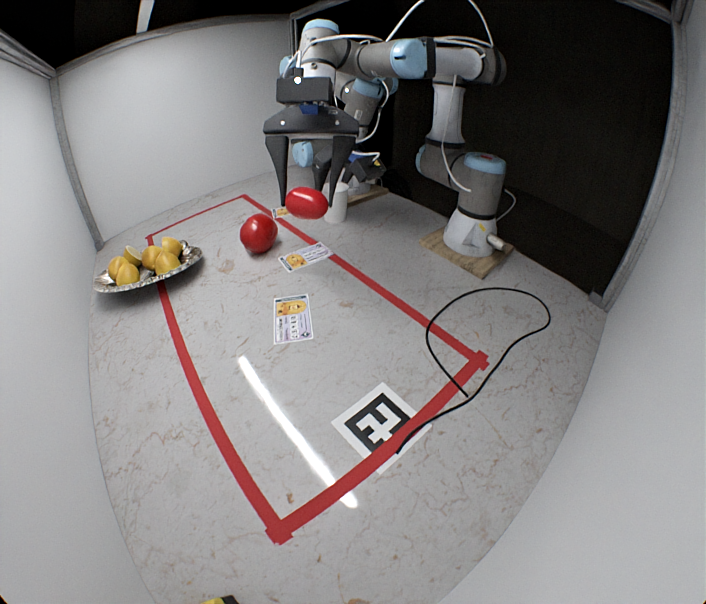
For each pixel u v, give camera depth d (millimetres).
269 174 1093
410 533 240
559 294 522
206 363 414
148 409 342
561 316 474
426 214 778
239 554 214
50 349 265
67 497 143
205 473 285
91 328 460
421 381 392
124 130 633
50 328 286
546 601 68
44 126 331
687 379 88
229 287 553
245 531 236
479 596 132
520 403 352
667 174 252
